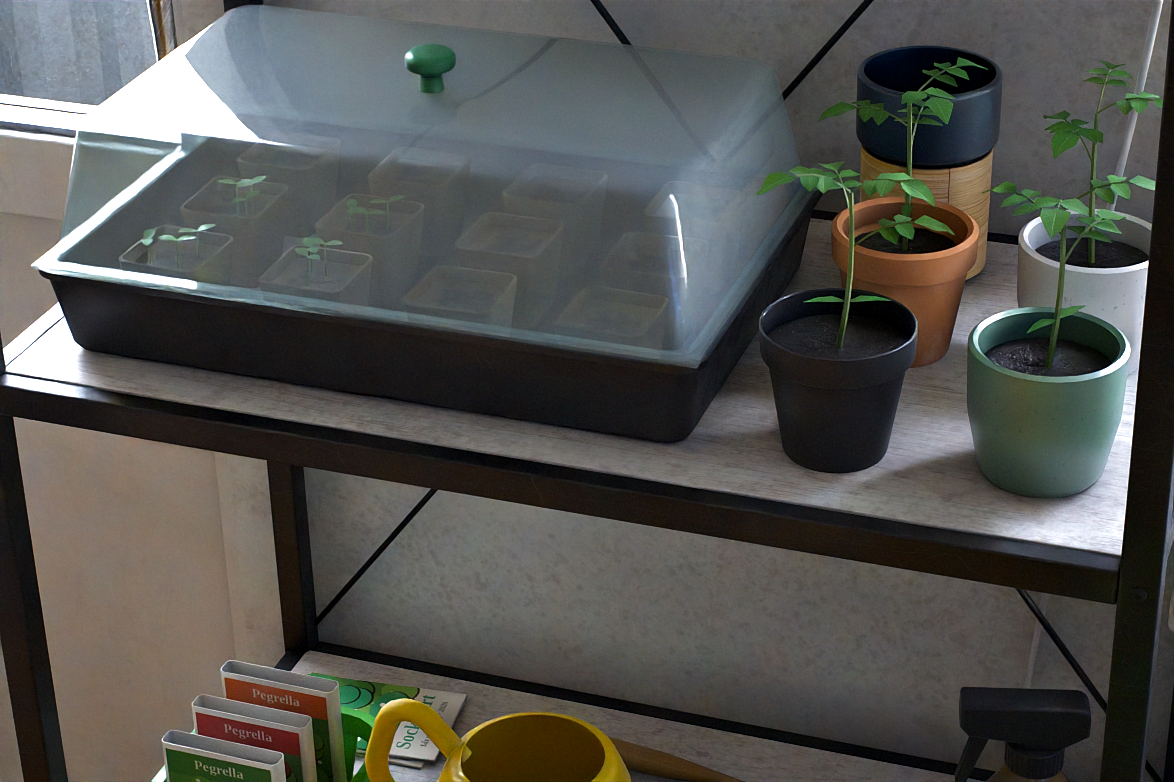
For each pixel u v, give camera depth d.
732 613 1.774
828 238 1.547
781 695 1.792
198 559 2.151
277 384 1.400
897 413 1.357
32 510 2.190
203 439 1.374
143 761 2.286
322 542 1.871
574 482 1.304
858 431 1.288
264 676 1.652
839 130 1.575
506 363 1.332
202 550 2.144
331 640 1.912
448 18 1.632
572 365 1.318
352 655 1.875
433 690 1.823
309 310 1.355
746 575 1.755
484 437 1.344
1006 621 1.699
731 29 1.568
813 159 1.590
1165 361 1.156
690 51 1.585
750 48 1.570
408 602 1.869
